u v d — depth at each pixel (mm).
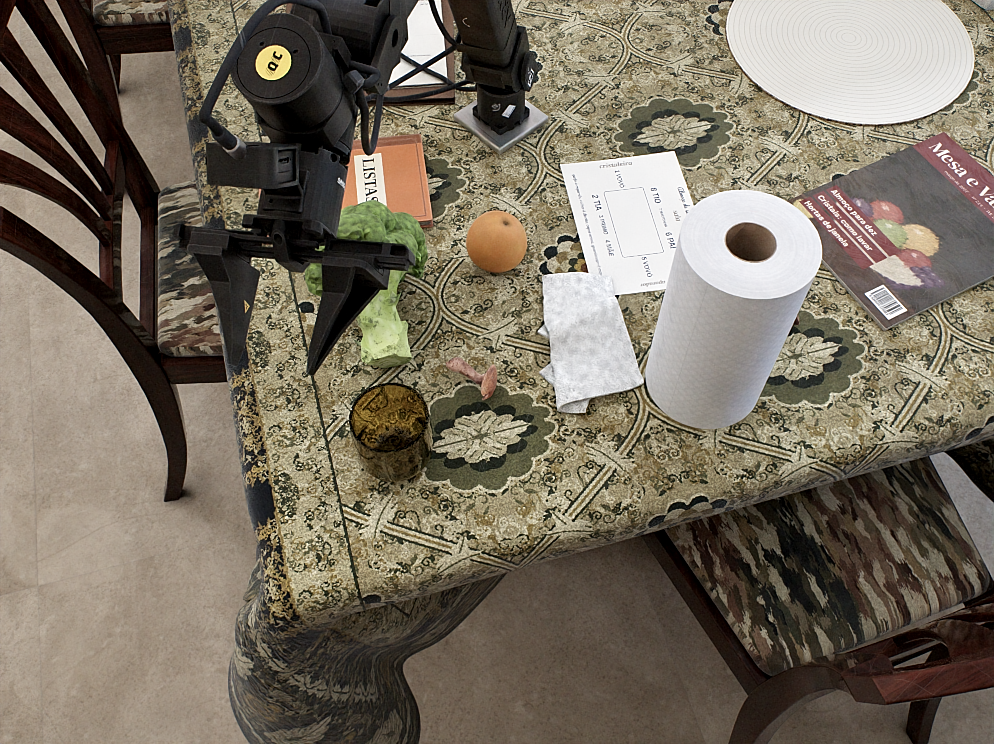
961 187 1173
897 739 1558
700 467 971
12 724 1570
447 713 1580
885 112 1246
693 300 846
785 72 1287
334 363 1044
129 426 1868
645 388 1027
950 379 1030
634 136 1228
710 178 1189
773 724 1190
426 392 1024
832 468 983
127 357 1390
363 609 934
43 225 2141
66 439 1852
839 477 1003
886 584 1214
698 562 1240
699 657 1629
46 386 1916
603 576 1705
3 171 1154
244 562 1719
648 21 1349
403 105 1257
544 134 1230
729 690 1600
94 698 1593
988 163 1203
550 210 1161
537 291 1096
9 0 1275
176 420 1560
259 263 1114
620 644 1641
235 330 661
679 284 857
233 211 1154
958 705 1587
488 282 1103
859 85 1273
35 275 2066
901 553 1231
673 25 1344
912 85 1273
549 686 1603
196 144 1218
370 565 915
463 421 1005
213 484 1801
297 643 939
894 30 1333
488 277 1107
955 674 730
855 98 1260
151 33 1851
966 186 1174
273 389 1021
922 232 1135
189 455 1834
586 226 1145
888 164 1193
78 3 1773
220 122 1236
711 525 1255
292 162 605
